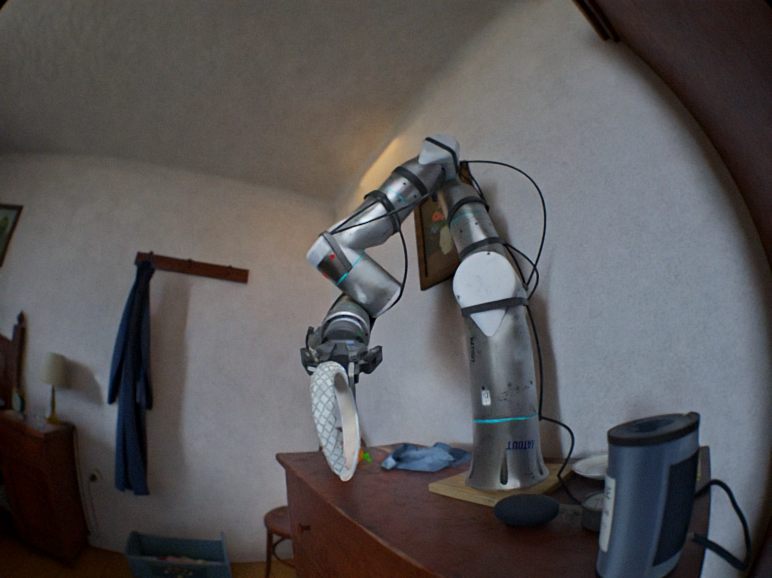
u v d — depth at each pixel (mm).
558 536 221
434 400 961
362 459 765
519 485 379
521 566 184
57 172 970
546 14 623
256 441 1395
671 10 105
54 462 549
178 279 1405
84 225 1096
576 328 584
